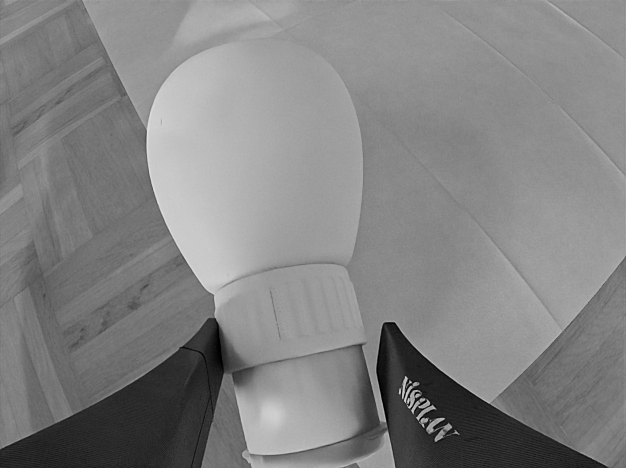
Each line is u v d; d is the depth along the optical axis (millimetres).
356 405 86
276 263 92
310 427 81
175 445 59
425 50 171
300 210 95
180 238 103
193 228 98
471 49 172
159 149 106
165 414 61
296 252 93
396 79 164
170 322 127
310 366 86
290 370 85
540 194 139
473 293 126
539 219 135
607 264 126
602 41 177
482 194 140
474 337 120
